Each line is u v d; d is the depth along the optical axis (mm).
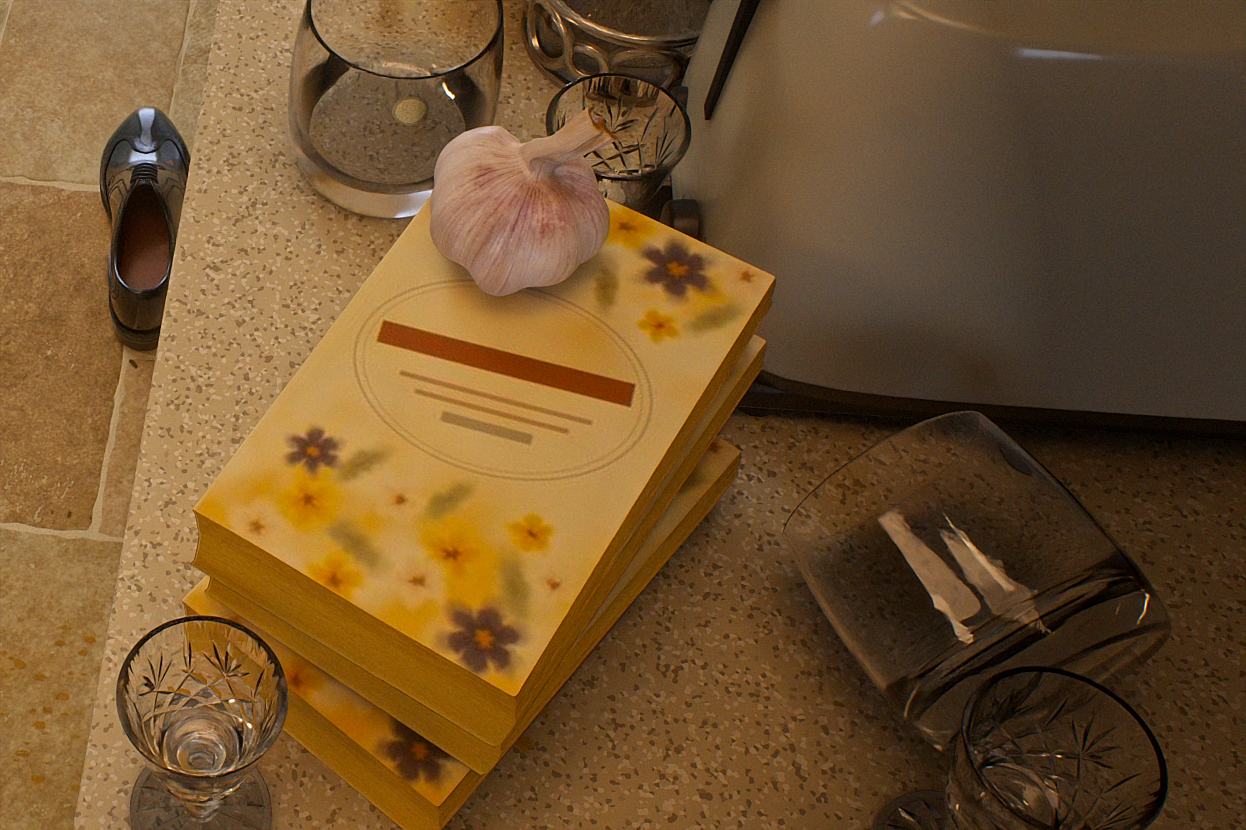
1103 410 671
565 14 776
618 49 774
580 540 544
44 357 1832
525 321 588
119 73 2049
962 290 624
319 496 553
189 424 711
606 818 620
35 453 1768
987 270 615
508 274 569
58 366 1825
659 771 629
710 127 681
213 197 775
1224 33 544
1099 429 692
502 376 576
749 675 648
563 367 578
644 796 624
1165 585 667
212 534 556
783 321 660
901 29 558
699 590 667
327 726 603
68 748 1597
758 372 640
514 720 525
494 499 552
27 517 1728
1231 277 607
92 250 1908
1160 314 625
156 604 667
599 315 588
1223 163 568
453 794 586
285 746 635
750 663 651
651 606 664
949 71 557
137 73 2048
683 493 644
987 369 657
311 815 622
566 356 580
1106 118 558
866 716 640
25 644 1653
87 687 1629
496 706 526
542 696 611
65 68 2054
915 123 572
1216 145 562
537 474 557
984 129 567
